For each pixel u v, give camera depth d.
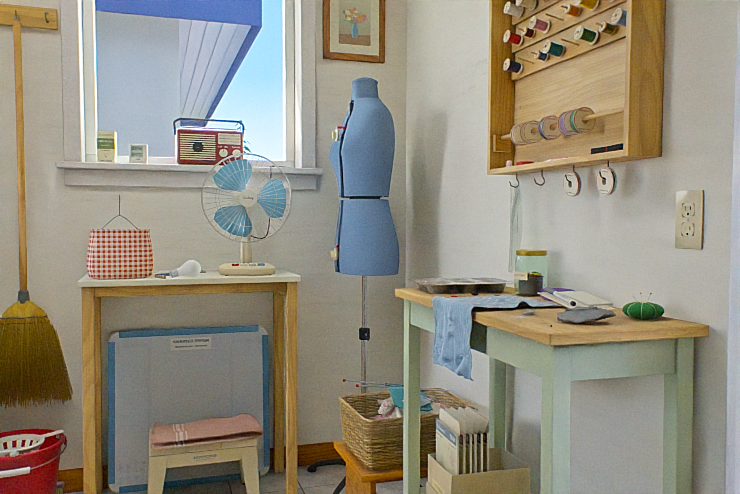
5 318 2.362
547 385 1.246
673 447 1.326
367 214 2.431
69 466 2.518
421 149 2.701
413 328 1.931
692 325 1.301
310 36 2.706
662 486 1.440
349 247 2.449
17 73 2.357
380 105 2.405
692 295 1.352
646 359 1.297
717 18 1.288
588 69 1.653
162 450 2.303
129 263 2.248
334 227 2.784
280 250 2.721
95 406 2.247
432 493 1.900
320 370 2.792
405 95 2.854
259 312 2.705
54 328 2.482
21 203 2.377
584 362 1.255
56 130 2.457
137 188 2.548
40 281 2.462
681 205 1.370
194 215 2.614
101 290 2.224
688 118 1.358
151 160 2.663
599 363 1.265
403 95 2.851
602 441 1.628
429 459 1.931
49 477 2.218
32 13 2.402
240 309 2.682
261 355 2.681
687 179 1.361
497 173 1.935
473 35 2.255
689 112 1.355
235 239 2.437
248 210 2.508
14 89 2.411
